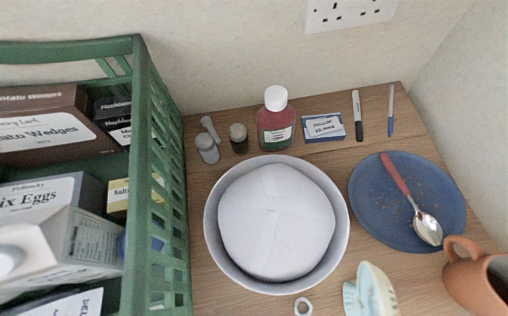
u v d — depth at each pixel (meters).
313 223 0.411
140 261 0.301
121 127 0.508
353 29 0.521
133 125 0.368
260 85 0.611
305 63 0.576
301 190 0.430
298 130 0.627
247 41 0.505
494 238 0.558
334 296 0.474
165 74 0.543
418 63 0.636
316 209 0.419
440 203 0.530
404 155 0.569
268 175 0.446
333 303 0.470
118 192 0.510
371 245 0.508
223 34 0.484
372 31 0.533
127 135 0.532
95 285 0.481
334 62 0.587
